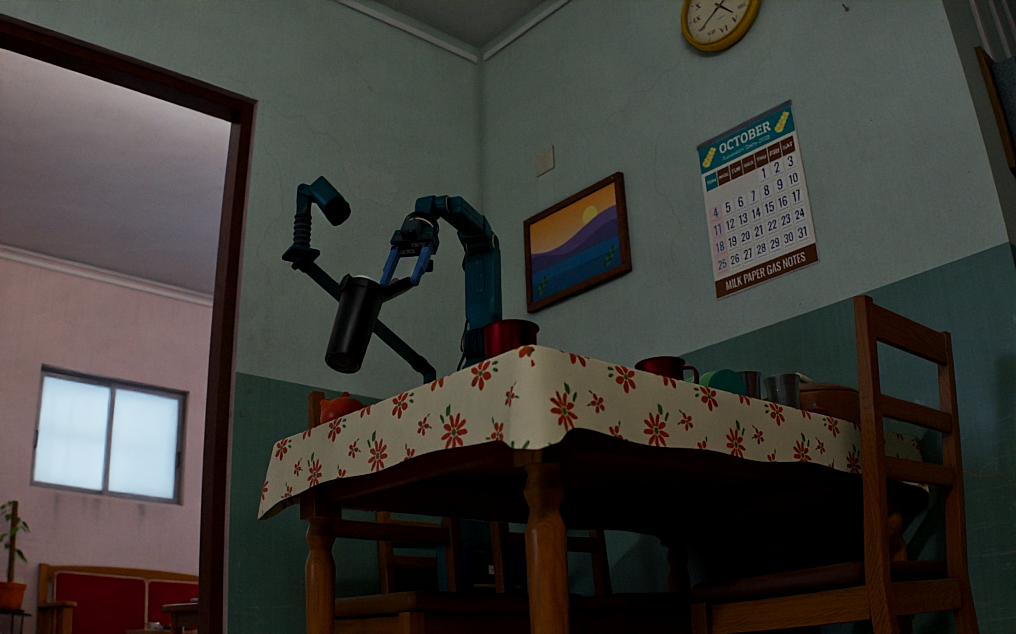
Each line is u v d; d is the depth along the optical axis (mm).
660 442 1369
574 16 3330
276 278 2821
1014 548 1801
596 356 2899
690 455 1510
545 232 3184
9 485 4880
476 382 1320
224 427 2596
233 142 2936
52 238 5196
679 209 2757
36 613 4767
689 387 1462
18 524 4783
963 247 2039
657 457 1452
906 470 1614
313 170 3030
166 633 3747
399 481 1537
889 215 2210
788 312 2390
